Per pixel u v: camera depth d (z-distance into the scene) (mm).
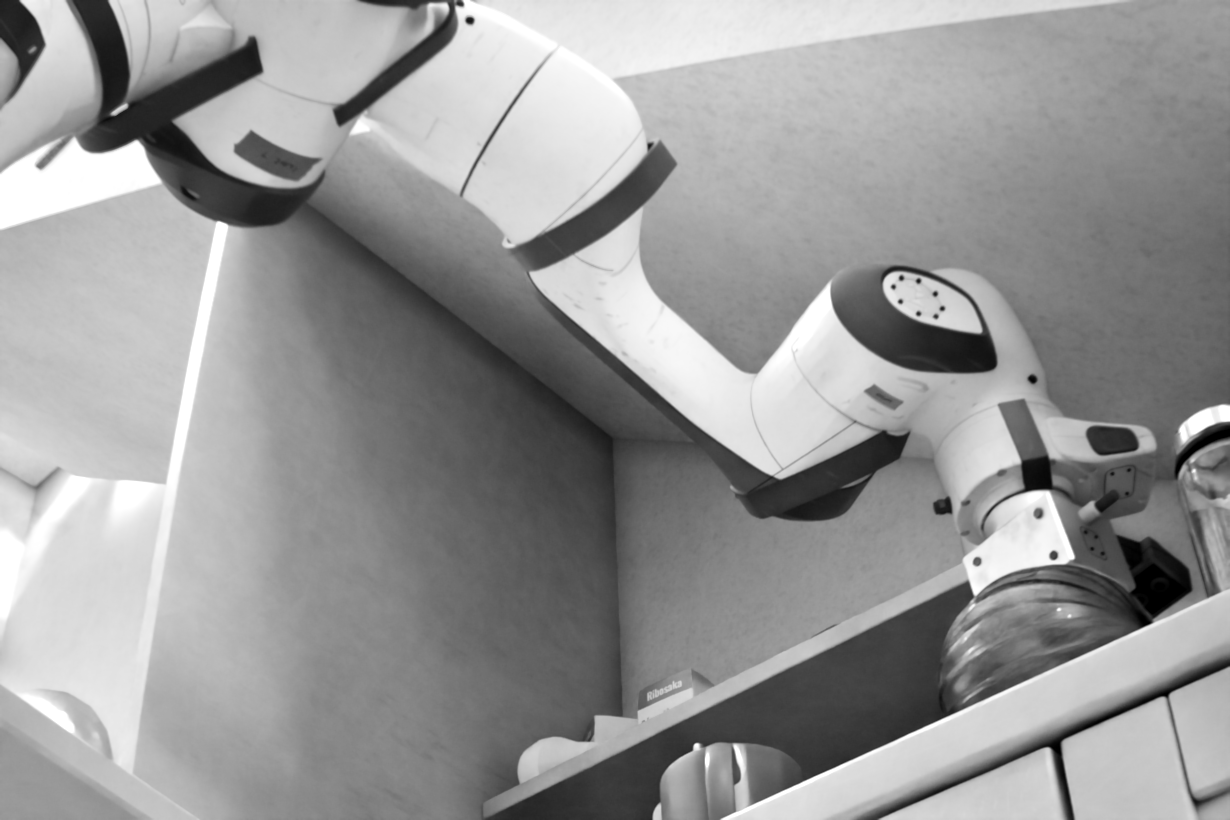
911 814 742
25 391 3140
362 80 873
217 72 831
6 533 3964
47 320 2553
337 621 1478
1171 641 681
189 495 1383
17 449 3952
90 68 735
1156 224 1070
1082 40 918
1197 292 1127
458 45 912
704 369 1056
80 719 2795
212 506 1401
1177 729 669
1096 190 1066
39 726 435
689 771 938
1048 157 1054
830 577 1667
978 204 1152
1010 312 1053
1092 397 1358
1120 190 1052
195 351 1469
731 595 1751
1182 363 1233
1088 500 1024
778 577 1715
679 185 1320
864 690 1389
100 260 2141
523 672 1675
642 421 1899
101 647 3442
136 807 462
